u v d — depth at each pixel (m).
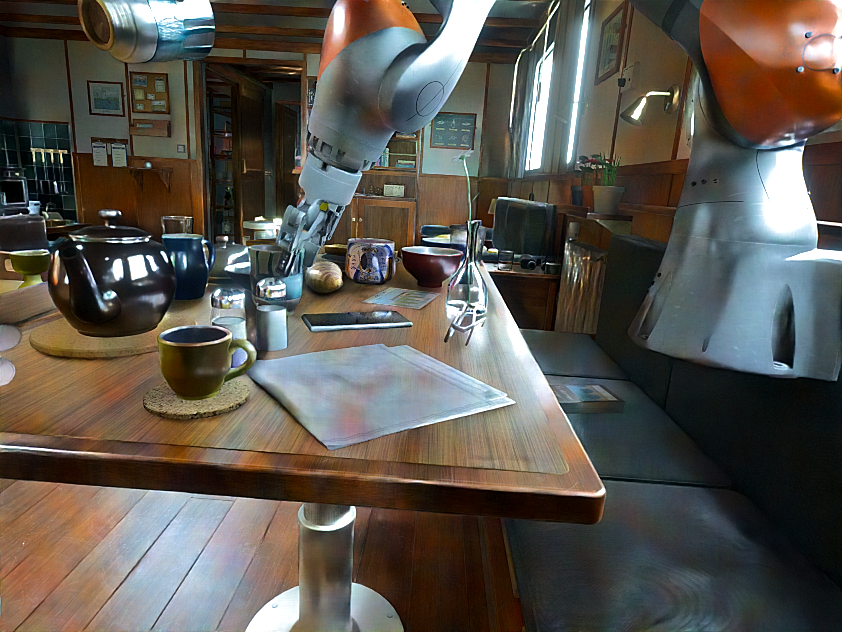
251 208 7.101
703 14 0.603
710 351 0.656
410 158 5.494
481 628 1.158
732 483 0.994
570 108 2.637
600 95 2.411
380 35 0.587
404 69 0.582
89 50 5.390
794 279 0.639
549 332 1.867
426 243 1.260
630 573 0.683
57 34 5.348
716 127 0.685
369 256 1.027
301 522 0.992
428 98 0.615
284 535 1.419
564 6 2.667
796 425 0.823
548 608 0.629
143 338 0.611
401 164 5.353
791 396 0.837
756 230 0.636
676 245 0.715
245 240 1.185
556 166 2.818
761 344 0.638
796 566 0.728
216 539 1.387
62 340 0.587
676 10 0.628
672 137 1.620
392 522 1.501
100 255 0.571
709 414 1.075
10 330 0.488
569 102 2.635
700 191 0.701
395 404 0.485
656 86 1.771
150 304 0.607
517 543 0.751
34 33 5.356
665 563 0.703
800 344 0.640
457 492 0.373
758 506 0.876
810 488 0.788
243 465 0.379
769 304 0.640
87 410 0.446
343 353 0.615
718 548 0.744
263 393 0.502
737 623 0.612
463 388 0.533
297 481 0.377
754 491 0.923
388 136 0.673
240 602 1.188
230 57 5.334
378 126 0.644
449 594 1.248
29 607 1.141
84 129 5.580
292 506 1.546
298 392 0.496
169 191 5.680
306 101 5.191
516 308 2.930
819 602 0.661
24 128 5.583
